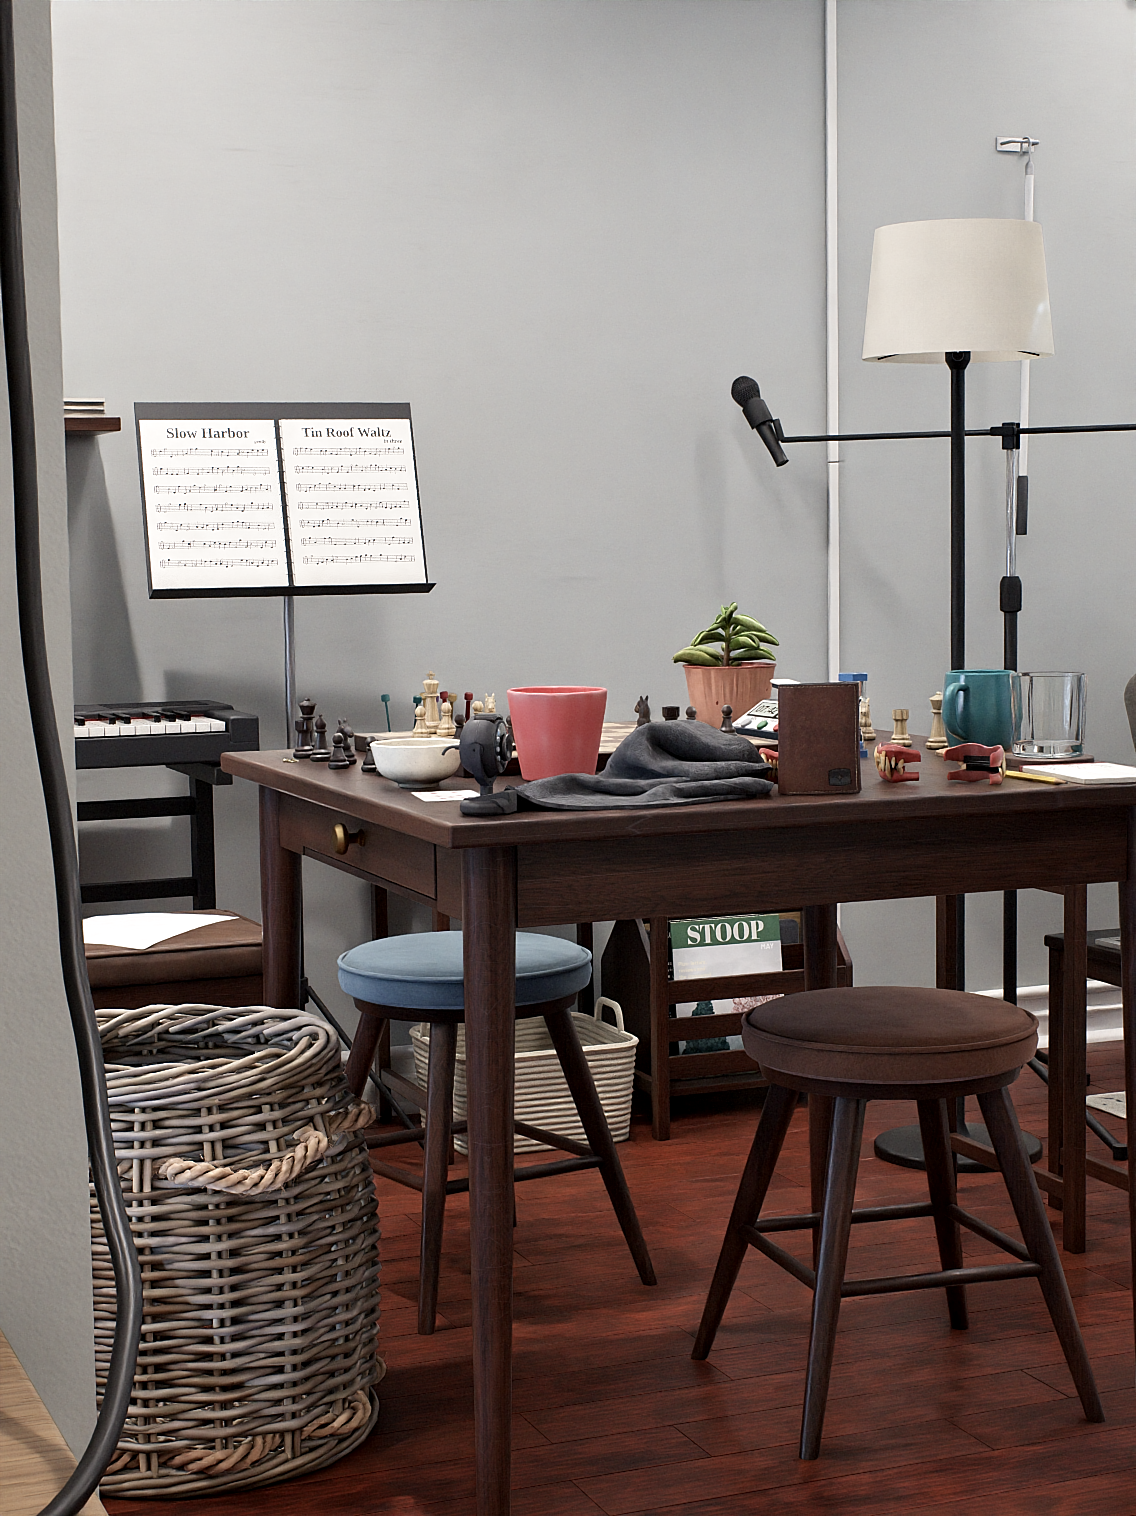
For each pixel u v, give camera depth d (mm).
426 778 2618
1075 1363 2867
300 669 4319
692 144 4510
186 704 4064
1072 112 4794
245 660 4282
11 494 712
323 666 4333
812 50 4582
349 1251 2756
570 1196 3863
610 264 4470
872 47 4626
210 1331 2653
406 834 2580
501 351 4407
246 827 4306
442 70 4327
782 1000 2997
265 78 4214
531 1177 3335
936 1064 2784
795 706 2506
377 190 4301
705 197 4527
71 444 4143
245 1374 2676
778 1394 2972
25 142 706
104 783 4209
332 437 4070
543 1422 2890
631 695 4552
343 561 4027
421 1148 4175
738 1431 2853
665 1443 2819
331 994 4386
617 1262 3513
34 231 709
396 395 4343
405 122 4310
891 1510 2618
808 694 2507
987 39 4713
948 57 4686
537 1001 3296
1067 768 2679
